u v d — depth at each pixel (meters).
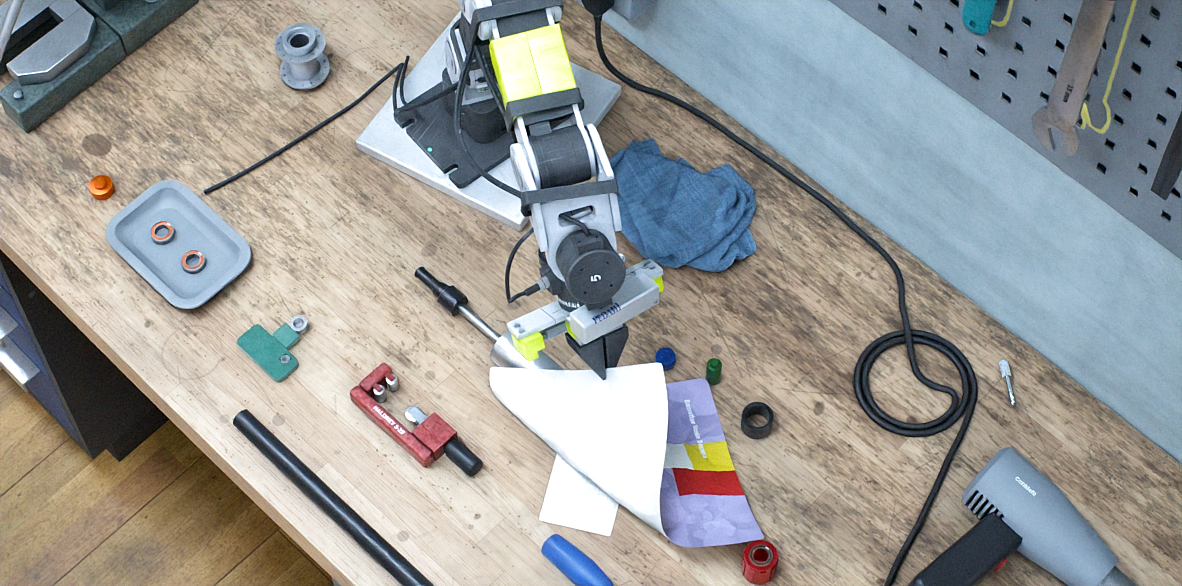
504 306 2.174
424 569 2.016
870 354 2.141
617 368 2.020
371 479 2.068
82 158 2.280
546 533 2.036
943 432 2.092
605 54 2.301
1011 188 1.988
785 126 2.236
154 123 2.304
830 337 2.152
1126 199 1.828
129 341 2.154
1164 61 1.663
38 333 2.677
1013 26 1.789
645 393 2.003
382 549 2.003
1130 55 1.692
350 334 2.157
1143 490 2.053
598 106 2.290
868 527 2.036
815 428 2.095
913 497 2.053
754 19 2.139
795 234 2.220
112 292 2.186
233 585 2.974
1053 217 1.966
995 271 2.109
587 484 2.063
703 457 2.070
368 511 2.049
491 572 2.014
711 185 2.217
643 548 2.027
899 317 2.164
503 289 2.185
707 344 2.148
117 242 2.196
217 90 2.328
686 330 2.157
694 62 2.292
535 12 1.900
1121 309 1.979
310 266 2.202
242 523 3.027
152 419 3.078
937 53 1.904
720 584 2.005
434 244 2.216
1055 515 1.961
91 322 2.166
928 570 1.946
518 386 2.080
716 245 2.193
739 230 2.206
